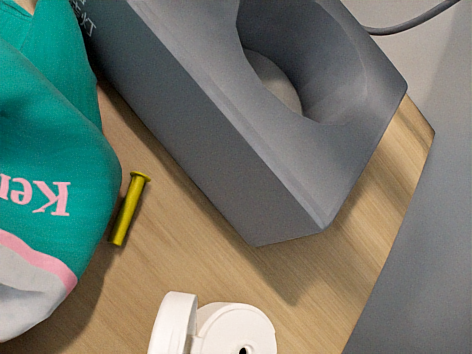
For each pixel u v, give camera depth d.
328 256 0.182
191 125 0.131
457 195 0.313
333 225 0.193
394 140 0.255
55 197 0.111
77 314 0.118
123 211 0.135
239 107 0.118
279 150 0.118
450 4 0.194
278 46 0.200
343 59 0.177
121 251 0.135
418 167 0.258
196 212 0.157
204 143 0.132
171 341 0.082
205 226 0.157
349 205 0.205
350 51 0.172
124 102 0.162
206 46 0.121
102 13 0.128
